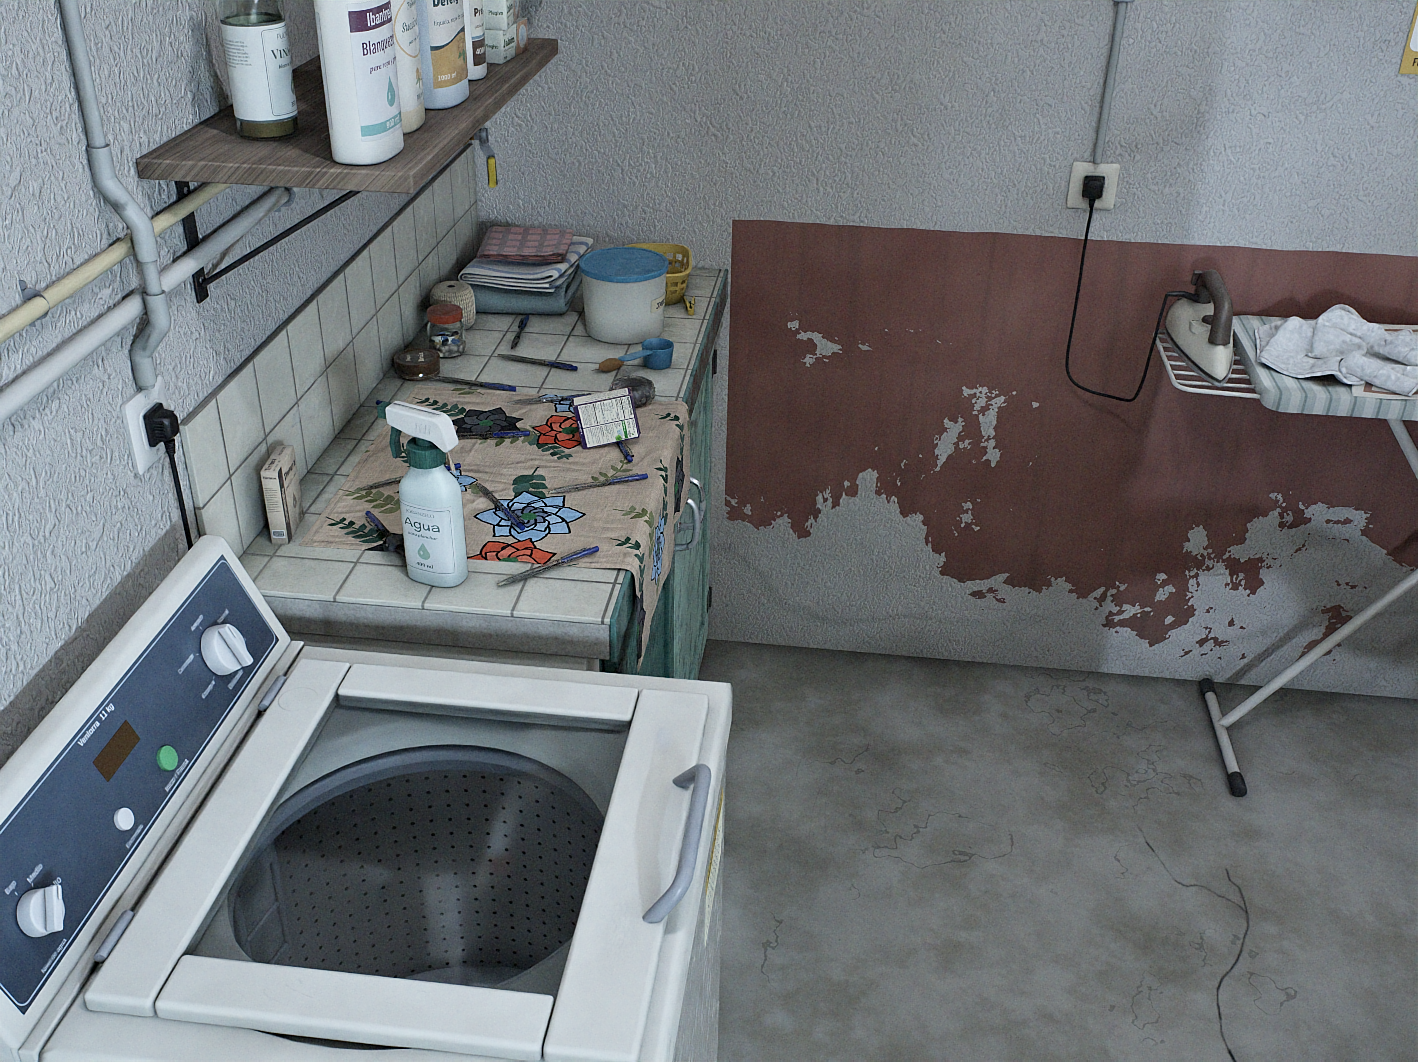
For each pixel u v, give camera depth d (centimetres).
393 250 223.5
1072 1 238.4
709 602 298.8
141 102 145.6
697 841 122.6
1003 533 291.9
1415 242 251.6
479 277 245.1
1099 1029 222.6
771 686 299.8
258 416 177.5
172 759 132.1
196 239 158.7
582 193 266.1
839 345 275.3
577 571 173.9
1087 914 244.0
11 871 112.0
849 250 265.3
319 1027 109.4
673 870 124.6
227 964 114.0
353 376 210.0
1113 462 280.7
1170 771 277.7
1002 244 261.1
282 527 177.0
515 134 262.0
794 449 288.0
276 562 174.5
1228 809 268.3
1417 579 264.5
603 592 169.8
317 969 113.9
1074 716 292.6
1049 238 259.4
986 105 248.8
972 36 243.2
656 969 115.9
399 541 176.4
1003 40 242.9
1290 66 239.4
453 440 161.6
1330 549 284.5
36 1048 108.3
